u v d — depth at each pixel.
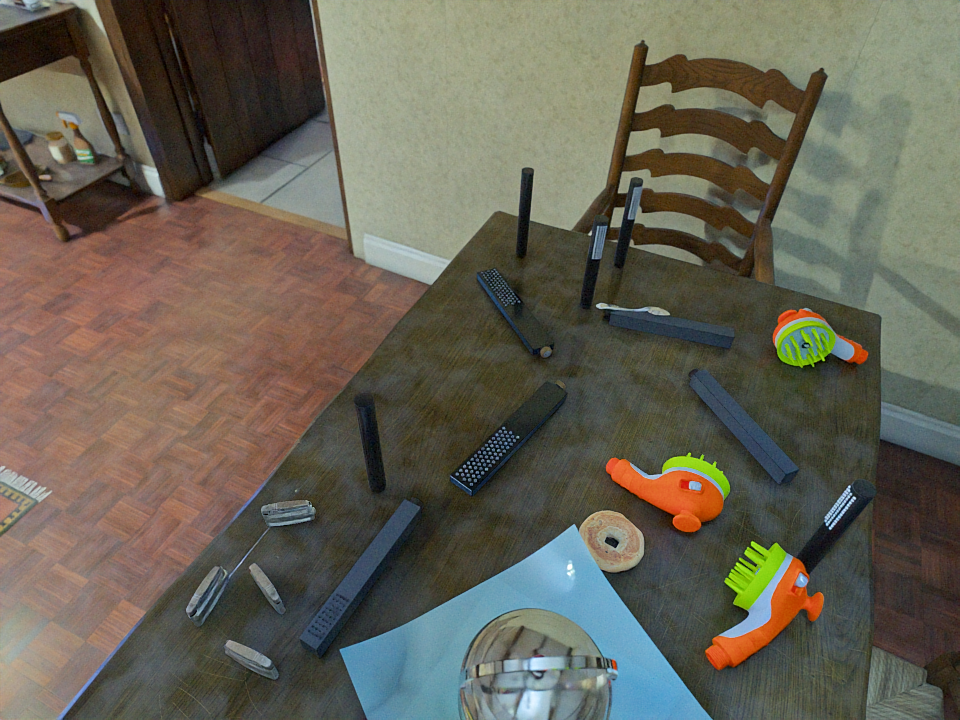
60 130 2.963
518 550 0.873
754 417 1.051
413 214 2.333
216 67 2.796
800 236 1.726
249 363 2.179
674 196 1.663
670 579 0.847
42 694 1.428
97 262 2.568
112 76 2.581
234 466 1.876
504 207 2.122
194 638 0.781
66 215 2.806
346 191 2.418
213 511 1.768
